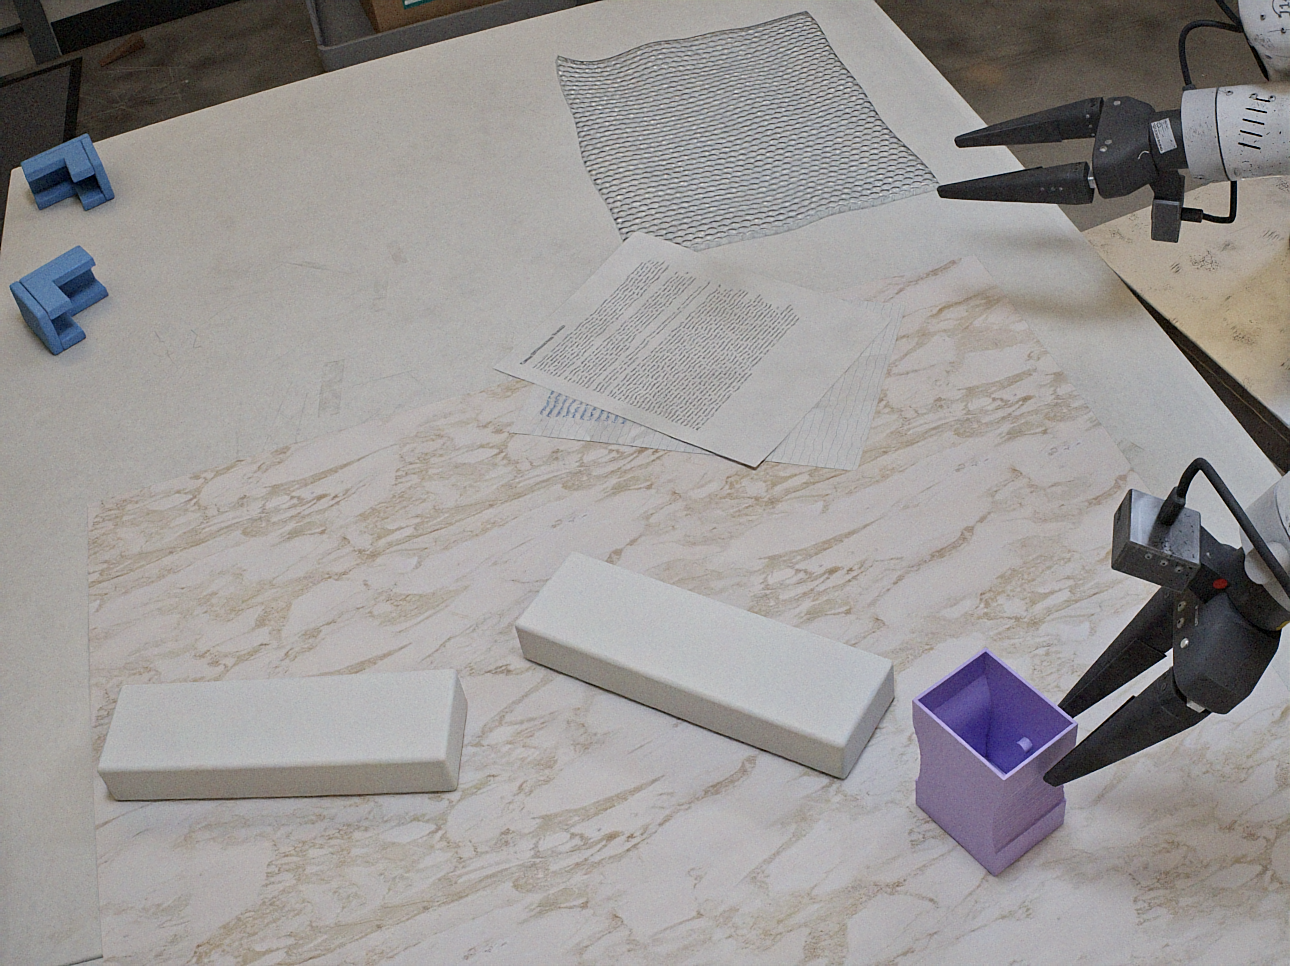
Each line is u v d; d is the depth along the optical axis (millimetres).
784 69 1702
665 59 1751
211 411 1401
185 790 1075
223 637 1196
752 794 1032
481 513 1257
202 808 1078
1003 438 1241
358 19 3369
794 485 1234
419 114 1736
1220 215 1485
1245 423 1331
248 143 1748
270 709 1084
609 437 1301
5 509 1343
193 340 1484
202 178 1706
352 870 1027
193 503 1312
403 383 1391
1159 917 922
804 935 951
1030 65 3139
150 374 1455
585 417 1323
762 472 1249
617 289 1443
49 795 1103
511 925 982
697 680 1056
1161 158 1184
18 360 1506
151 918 1015
